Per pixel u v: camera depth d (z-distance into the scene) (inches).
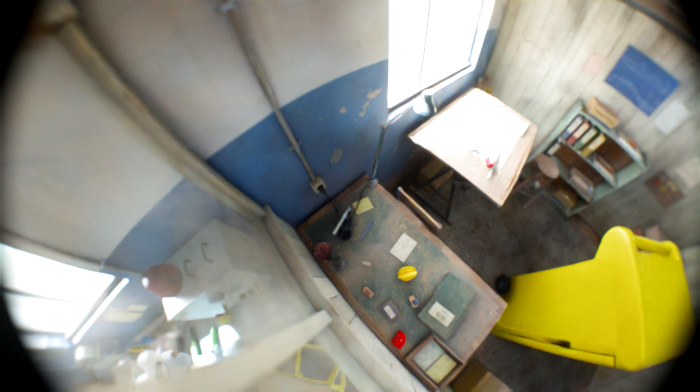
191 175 17.18
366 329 28.80
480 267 58.01
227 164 22.04
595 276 17.47
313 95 24.82
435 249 37.84
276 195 33.41
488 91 66.65
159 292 14.63
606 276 14.95
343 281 36.39
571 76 37.20
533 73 49.93
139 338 21.68
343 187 49.80
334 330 20.81
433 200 75.69
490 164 39.73
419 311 31.21
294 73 20.49
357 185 49.09
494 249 60.54
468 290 31.00
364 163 48.96
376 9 20.22
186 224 21.80
